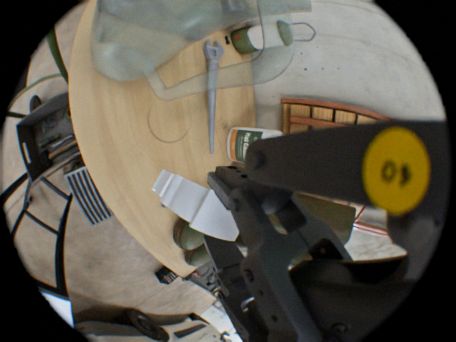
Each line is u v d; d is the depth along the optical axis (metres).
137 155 0.170
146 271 1.098
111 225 0.777
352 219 0.179
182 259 0.301
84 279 0.376
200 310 3.048
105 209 0.584
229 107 0.310
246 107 0.371
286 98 0.314
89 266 0.497
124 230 0.887
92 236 0.607
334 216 0.205
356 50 0.115
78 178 0.420
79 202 0.426
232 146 0.328
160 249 0.235
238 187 0.053
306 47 0.211
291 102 0.310
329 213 0.216
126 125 0.144
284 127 0.362
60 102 0.189
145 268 1.087
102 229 0.700
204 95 0.240
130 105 0.139
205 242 0.090
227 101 0.298
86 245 0.536
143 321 0.632
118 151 0.144
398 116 0.111
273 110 0.387
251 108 0.395
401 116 0.102
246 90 0.349
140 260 1.033
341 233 0.173
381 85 0.118
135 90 0.136
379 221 0.230
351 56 0.139
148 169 0.190
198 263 0.282
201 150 0.276
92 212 0.503
